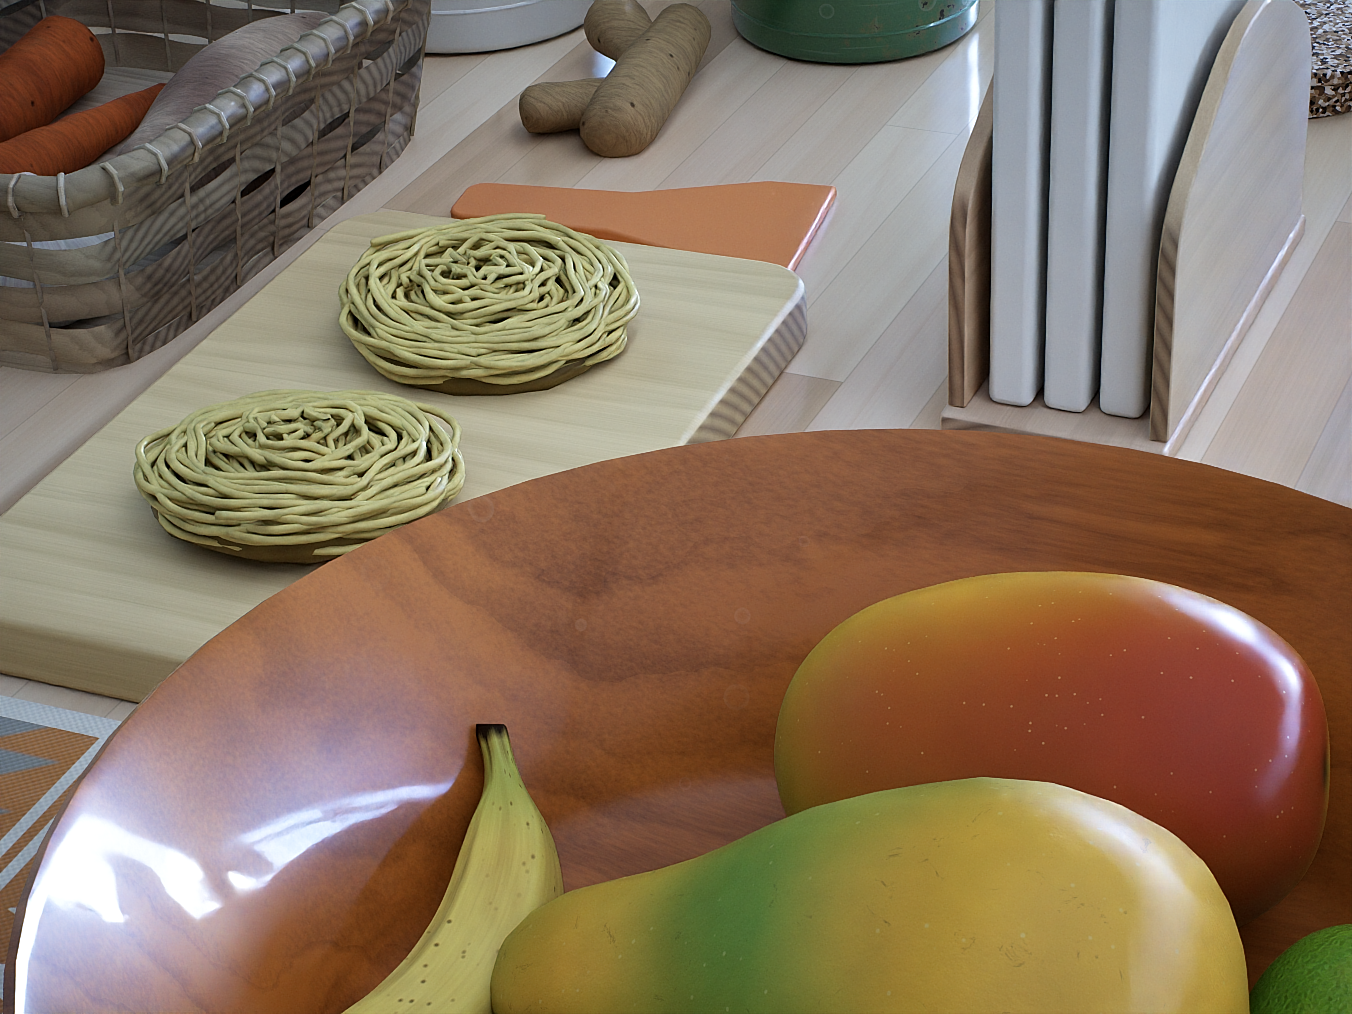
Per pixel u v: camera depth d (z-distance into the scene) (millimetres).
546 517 651
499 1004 574
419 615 635
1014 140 784
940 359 874
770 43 1089
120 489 790
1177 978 499
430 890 626
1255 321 885
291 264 909
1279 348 869
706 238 945
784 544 663
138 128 944
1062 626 588
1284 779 567
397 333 828
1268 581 632
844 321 899
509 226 870
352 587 626
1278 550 631
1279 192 888
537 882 605
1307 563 627
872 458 663
